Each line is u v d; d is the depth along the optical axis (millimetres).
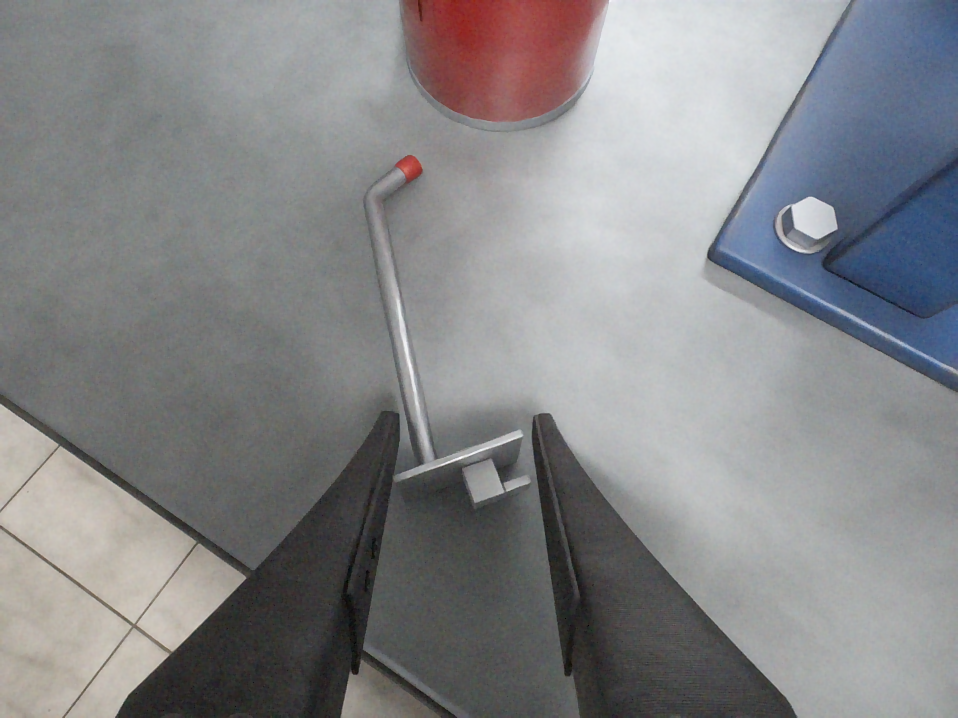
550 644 150
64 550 985
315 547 100
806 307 181
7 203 185
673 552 158
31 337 171
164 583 974
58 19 210
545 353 176
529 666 148
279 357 172
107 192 188
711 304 183
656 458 167
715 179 199
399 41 213
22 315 173
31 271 178
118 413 165
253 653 80
